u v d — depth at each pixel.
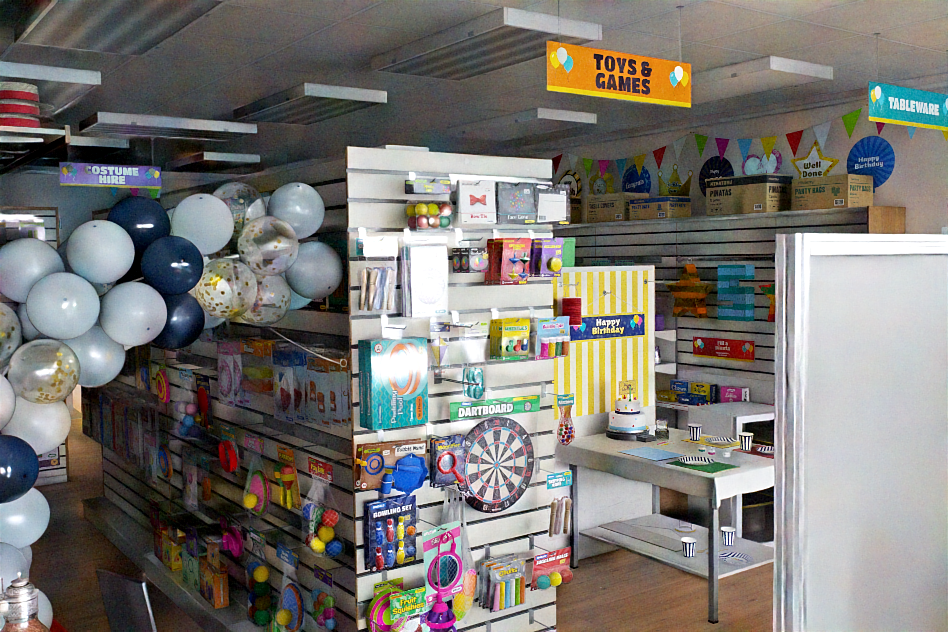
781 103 6.895
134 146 8.978
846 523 1.839
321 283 3.267
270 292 3.445
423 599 3.208
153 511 5.231
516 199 3.411
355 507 3.224
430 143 9.077
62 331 2.733
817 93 6.576
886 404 1.895
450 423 3.440
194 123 7.330
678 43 4.976
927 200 6.028
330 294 3.357
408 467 3.205
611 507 5.746
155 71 5.504
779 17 4.462
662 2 4.171
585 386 5.578
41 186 10.642
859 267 1.826
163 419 5.527
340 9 4.210
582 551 5.621
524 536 3.684
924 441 1.975
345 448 3.610
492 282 3.467
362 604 3.252
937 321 1.982
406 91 6.272
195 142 8.748
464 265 3.330
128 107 6.749
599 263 8.328
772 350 7.038
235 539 4.105
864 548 1.875
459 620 3.333
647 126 8.003
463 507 3.323
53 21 4.062
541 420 3.693
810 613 1.790
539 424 3.688
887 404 1.897
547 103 6.838
